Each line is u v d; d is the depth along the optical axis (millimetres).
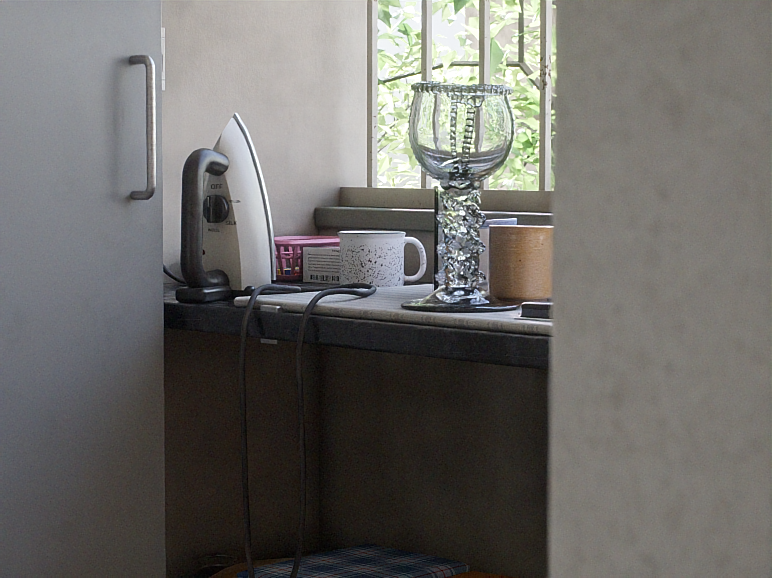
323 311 2082
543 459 2506
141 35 2202
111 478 2207
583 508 320
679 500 305
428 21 2695
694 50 298
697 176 299
